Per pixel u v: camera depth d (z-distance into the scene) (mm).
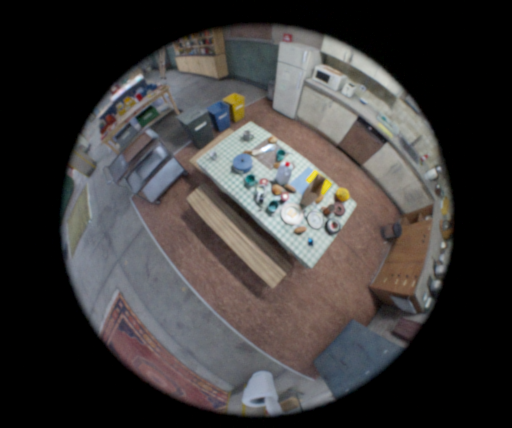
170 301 1582
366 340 1029
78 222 1789
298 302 1626
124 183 2019
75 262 1546
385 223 1909
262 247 1357
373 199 2012
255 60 2030
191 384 1190
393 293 1167
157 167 1521
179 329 1483
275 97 2153
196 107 1657
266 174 1222
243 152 1225
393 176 1641
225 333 1505
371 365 659
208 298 1619
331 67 1335
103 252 1686
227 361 1386
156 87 1716
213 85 2785
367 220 1915
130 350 1243
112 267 1637
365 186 2068
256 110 2454
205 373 1297
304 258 1048
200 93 2679
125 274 1629
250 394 908
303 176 1224
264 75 2320
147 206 1910
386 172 1713
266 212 1134
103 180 2051
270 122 2360
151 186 1833
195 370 1301
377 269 1722
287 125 2350
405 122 1132
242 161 1161
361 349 974
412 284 929
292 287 1675
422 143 1076
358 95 1463
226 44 1812
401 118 1148
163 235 1806
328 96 1524
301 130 2328
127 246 1742
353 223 1898
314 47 1134
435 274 789
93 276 1546
